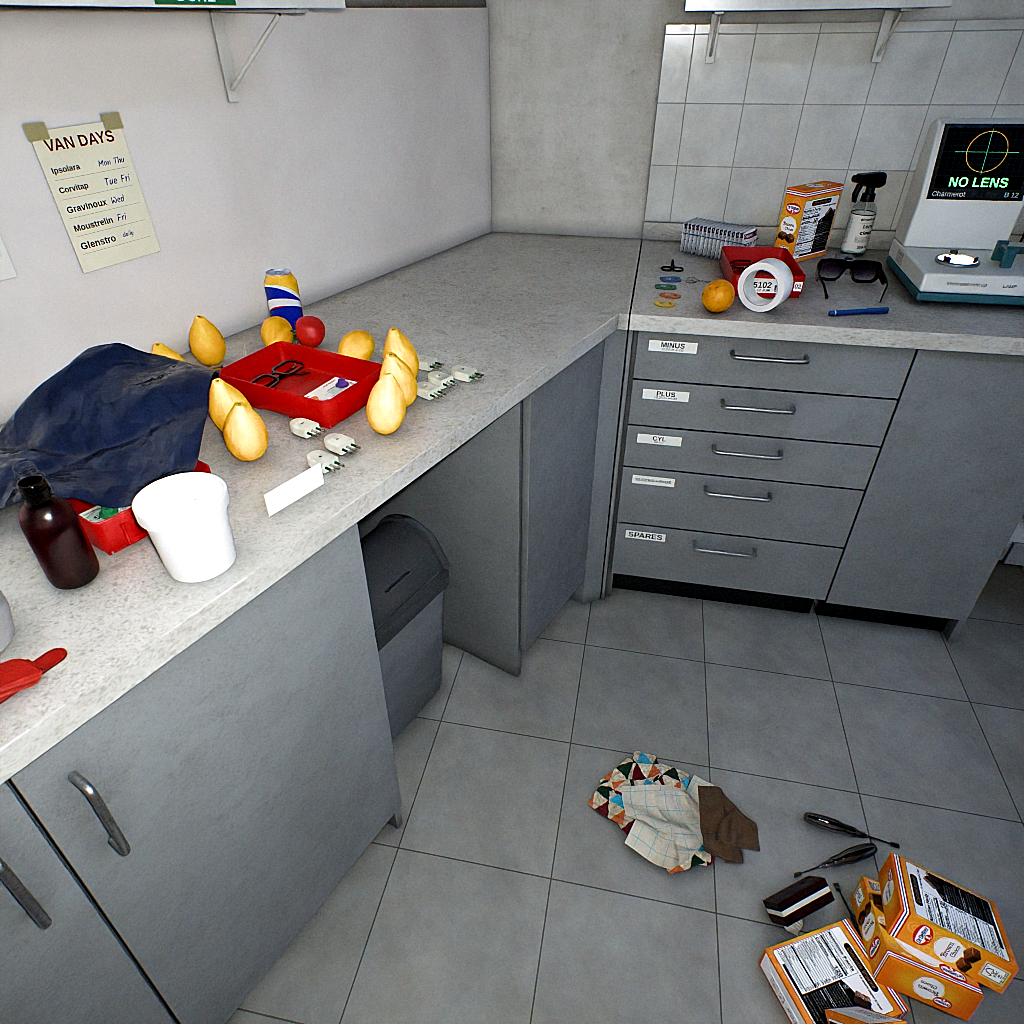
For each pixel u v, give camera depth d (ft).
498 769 5.392
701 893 4.645
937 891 4.243
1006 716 5.806
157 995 3.332
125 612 2.618
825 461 5.615
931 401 5.177
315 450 3.463
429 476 5.423
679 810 5.070
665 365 5.416
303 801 3.751
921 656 6.334
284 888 3.863
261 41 4.000
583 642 6.470
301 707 3.471
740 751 5.523
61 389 3.444
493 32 6.157
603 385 5.513
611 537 6.554
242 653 2.992
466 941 4.410
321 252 5.304
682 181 6.502
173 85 4.019
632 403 5.655
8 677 2.284
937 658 6.315
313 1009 4.124
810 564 6.211
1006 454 5.297
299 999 4.165
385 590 4.901
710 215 6.620
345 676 3.716
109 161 3.847
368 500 3.298
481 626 6.043
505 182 6.835
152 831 2.876
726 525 6.150
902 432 5.354
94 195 3.835
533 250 6.549
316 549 3.088
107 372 3.542
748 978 4.249
